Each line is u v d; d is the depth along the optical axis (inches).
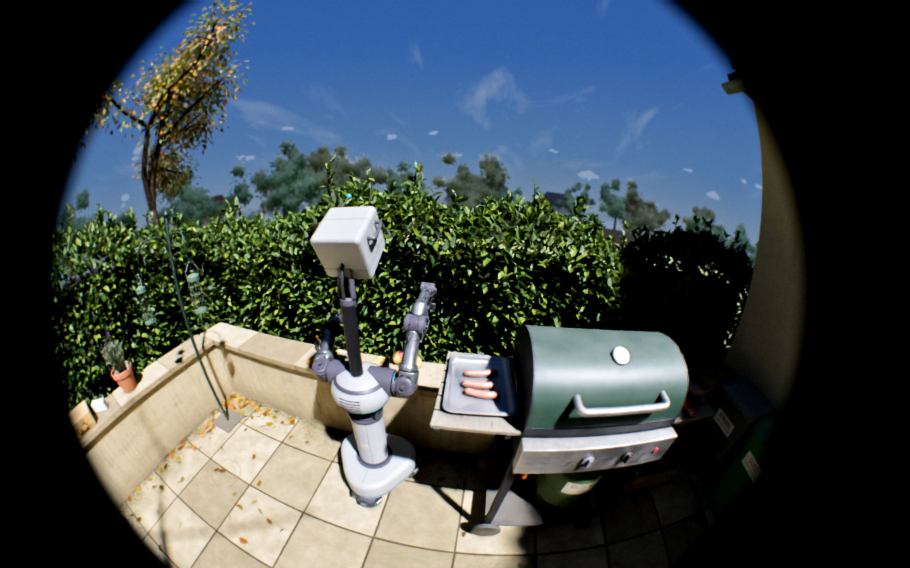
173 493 29.11
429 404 53.98
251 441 53.93
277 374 61.31
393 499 45.41
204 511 29.44
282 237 65.36
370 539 35.47
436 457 56.94
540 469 25.04
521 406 29.23
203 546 21.08
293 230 66.95
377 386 37.59
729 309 45.56
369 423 39.83
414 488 48.50
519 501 40.16
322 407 61.72
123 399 29.51
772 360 25.15
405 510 42.89
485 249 56.28
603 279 53.43
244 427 57.88
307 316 72.05
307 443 57.69
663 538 22.51
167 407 43.08
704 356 54.51
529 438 25.76
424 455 57.78
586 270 54.38
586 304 57.27
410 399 54.45
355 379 37.36
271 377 62.46
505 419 28.25
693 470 35.23
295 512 38.20
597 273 51.40
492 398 31.30
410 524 39.64
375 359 60.83
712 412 20.81
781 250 23.67
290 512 37.86
